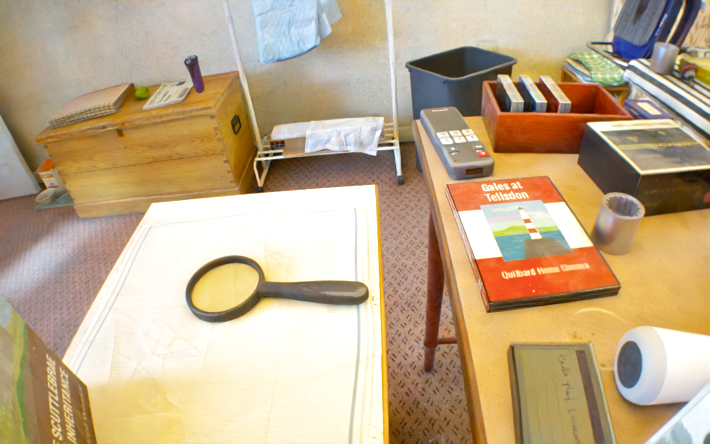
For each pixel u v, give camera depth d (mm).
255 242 473
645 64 649
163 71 1906
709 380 221
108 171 1759
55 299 1495
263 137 2132
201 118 1572
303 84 1930
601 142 445
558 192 450
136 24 1748
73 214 1994
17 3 1650
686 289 329
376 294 390
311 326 370
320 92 1953
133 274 457
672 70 596
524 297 343
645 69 630
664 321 309
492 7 1620
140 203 1857
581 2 1548
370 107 1989
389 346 1165
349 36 1764
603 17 1574
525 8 1604
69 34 1771
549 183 466
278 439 289
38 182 2380
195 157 1693
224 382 334
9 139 2020
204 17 1728
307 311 384
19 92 1979
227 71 1901
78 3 1670
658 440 152
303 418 301
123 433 302
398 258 1439
